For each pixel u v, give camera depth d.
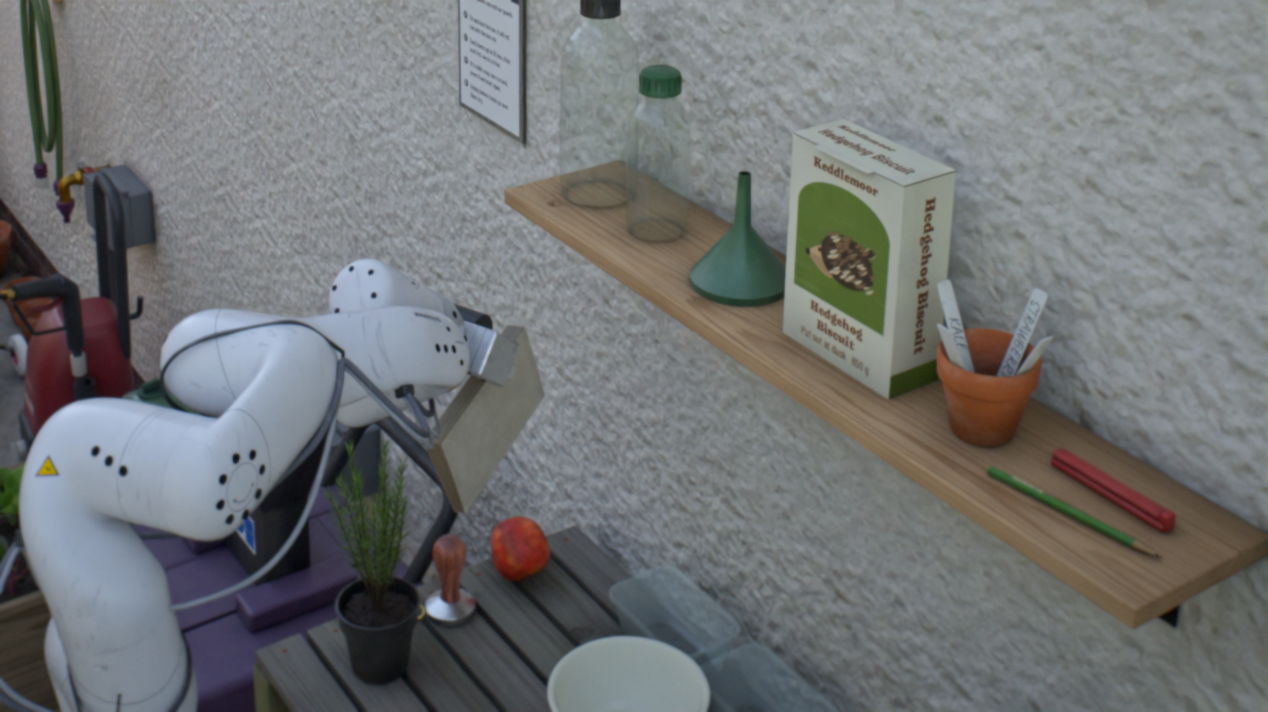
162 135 3.365
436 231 2.368
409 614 1.802
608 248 1.700
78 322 3.135
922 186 1.377
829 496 1.695
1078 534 1.242
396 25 2.371
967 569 1.537
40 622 2.658
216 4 2.978
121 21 3.476
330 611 2.098
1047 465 1.330
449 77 2.258
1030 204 1.398
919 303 1.414
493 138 2.180
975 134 1.439
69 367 3.222
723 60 1.729
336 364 1.310
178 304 3.456
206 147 3.149
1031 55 1.371
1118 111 1.304
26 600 2.637
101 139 3.745
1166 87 1.262
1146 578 1.193
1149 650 1.366
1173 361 1.298
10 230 4.543
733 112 1.728
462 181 2.275
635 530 2.033
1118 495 1.273
